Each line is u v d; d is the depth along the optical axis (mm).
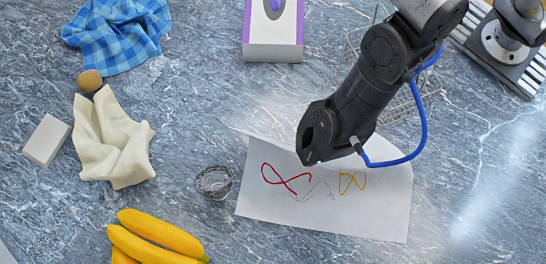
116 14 1036
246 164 935
